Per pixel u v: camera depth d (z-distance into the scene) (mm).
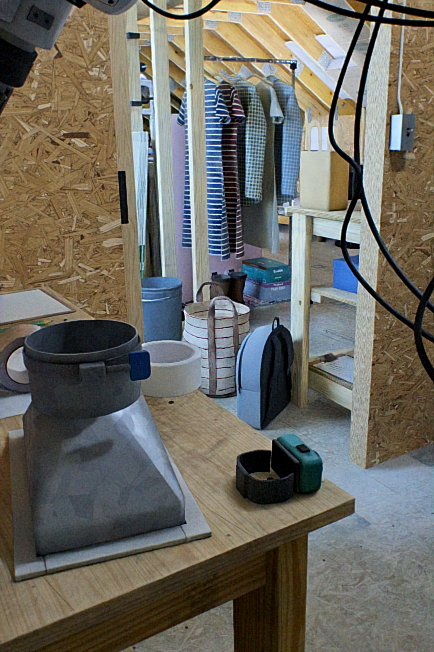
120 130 1604
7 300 1305
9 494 610
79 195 1477
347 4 6206
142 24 7615
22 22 699
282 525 554
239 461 611
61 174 1443
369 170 2012
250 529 549
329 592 1691
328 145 2510
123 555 516
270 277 3945
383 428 2287
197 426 742
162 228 3805
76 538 517
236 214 3659
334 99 474
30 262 1457
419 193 2073
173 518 543
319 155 2420
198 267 3531
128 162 1637
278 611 625
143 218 3869
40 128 1392
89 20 1388
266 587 636
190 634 1560
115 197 1525
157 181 4062
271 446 692
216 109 3360
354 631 1558
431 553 1836
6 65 731
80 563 505
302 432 2584
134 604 485
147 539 529
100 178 1493
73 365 537
